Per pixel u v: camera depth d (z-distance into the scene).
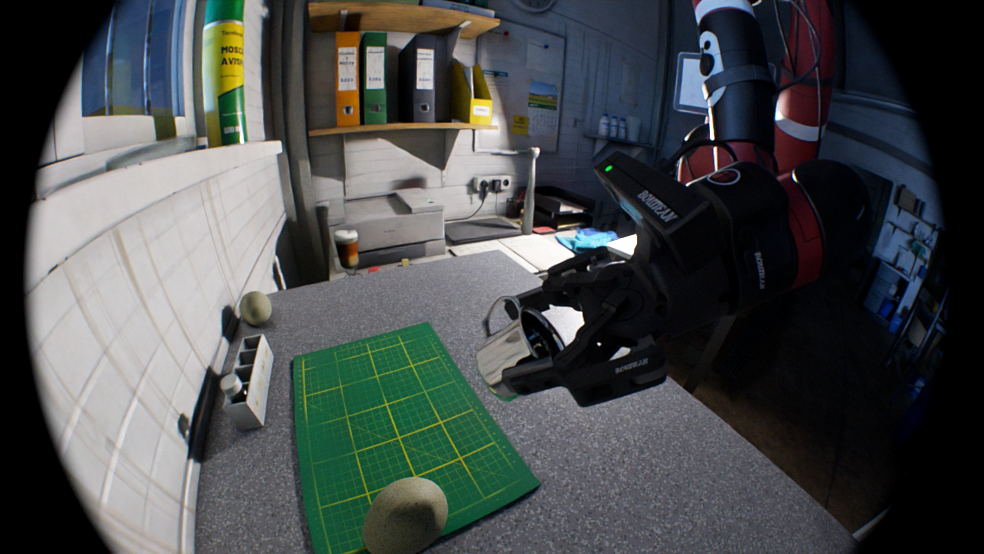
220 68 0.231
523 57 1.204
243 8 0.216
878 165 1.593
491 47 1.115
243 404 0.235
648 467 0.246
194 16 0.210
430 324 0.460
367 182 1.178
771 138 0.215
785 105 0.285
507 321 0.477
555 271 0.255
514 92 1.280
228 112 0.269
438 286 0.567
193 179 0.141
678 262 0.112
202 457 0.198
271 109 0.792
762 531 0.147
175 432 0.171
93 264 0.101
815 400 1.127
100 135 0.100
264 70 0.652
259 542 0.148
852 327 1.797
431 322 0.465
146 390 0.147
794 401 1.171
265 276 0.644
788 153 0.334
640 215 0.133
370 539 0.152
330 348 0.388
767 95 0.199
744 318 2.035
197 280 0.297
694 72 0.506
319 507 0.194
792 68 0.214
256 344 0.336
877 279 1.810
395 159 1.192
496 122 1.318
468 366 0.383
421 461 0.255
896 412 0.691
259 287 0.583
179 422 0.184
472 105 0.999
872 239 3.749
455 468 0.251
